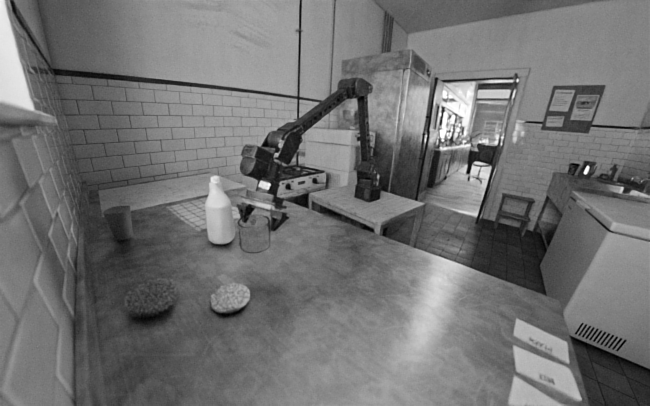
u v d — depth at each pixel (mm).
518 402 259
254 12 1530
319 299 452
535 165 2713
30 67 443
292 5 1743
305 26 1903
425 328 383
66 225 438
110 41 1014
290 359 325
